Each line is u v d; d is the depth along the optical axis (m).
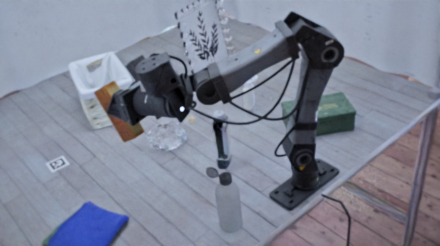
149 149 1.353
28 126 1.516
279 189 1.151
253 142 1.335
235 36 1.944
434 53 1.431
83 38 1.828
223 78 0.928
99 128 1.468
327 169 1.195
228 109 1.489
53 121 1.527
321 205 2.144
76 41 1.813
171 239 1.064
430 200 2.107
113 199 1.192
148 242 1.063
